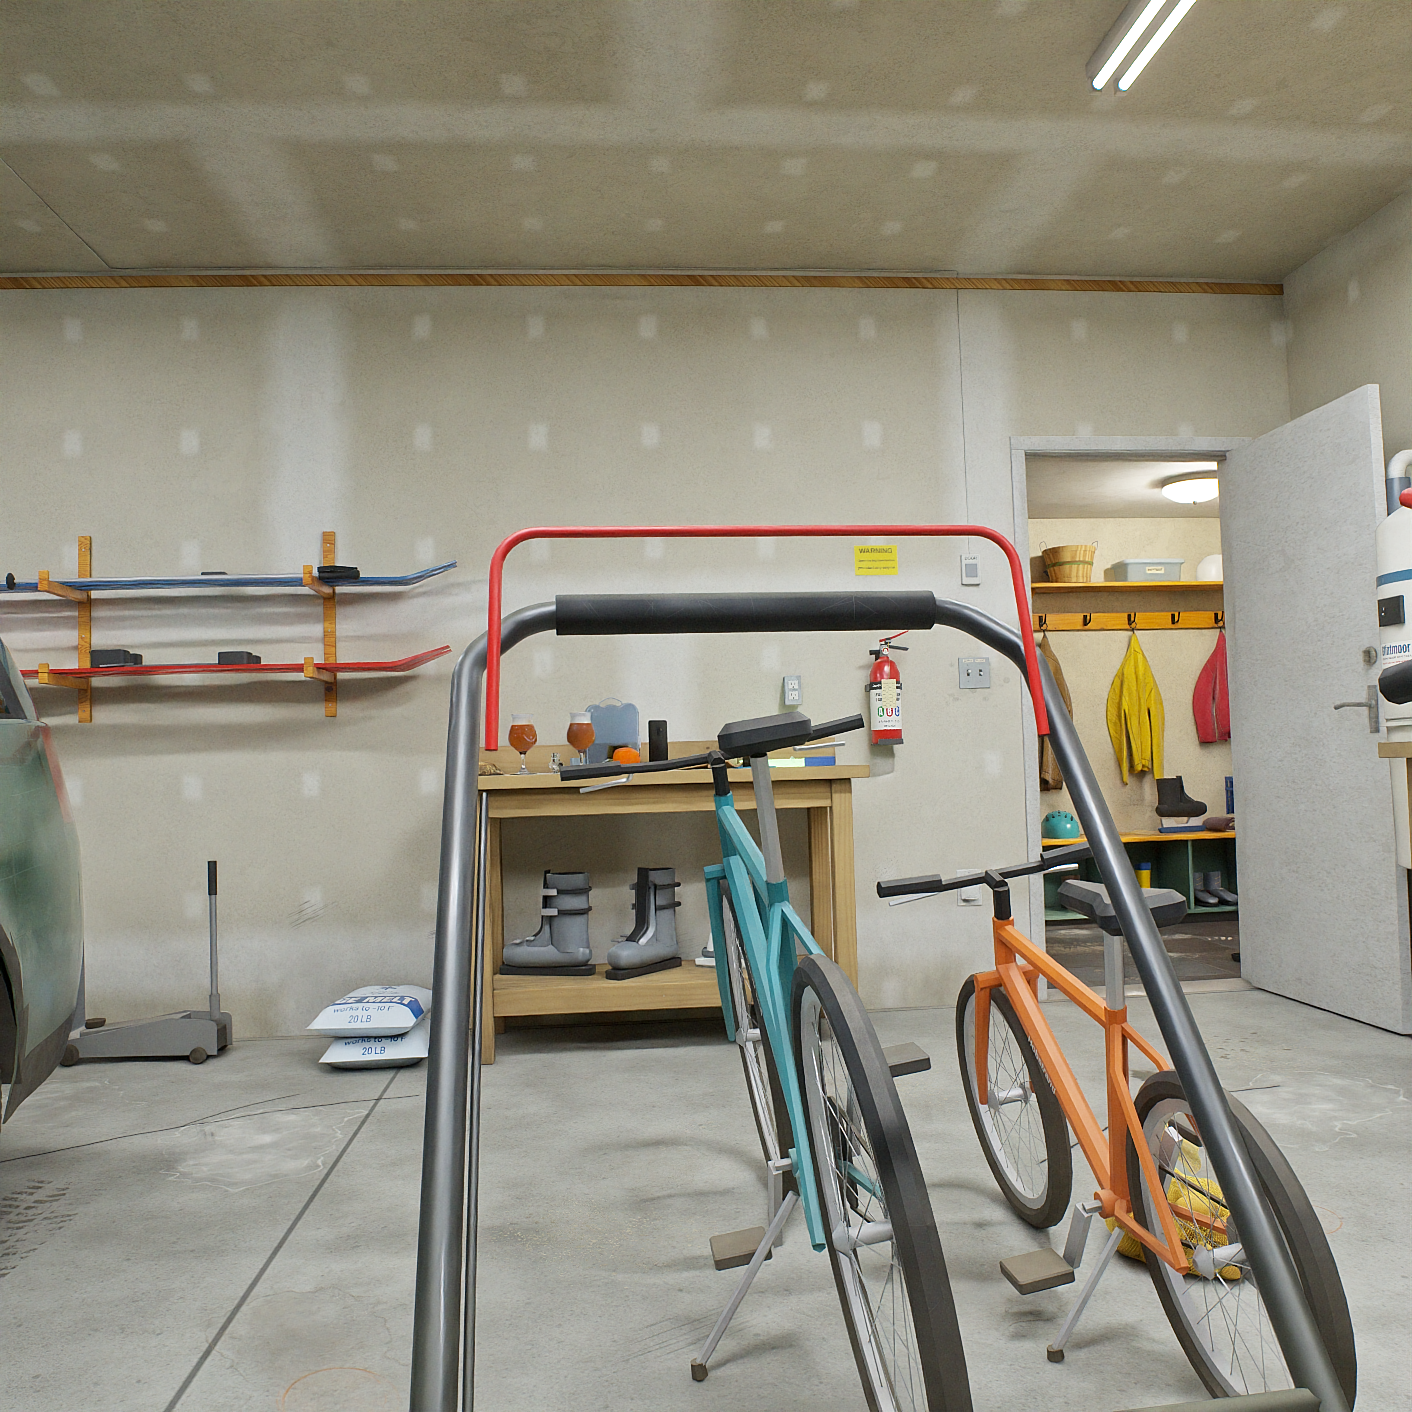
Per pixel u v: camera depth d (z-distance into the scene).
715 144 3.409
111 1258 2.174
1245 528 4.325
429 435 4.181
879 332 4.346
